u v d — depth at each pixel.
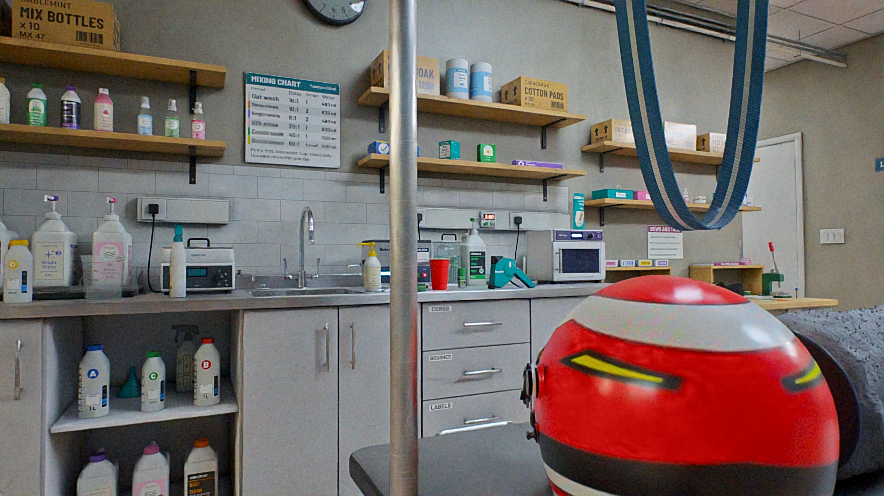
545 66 3.048
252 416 1.803
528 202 2.968
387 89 2.415
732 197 0.686
